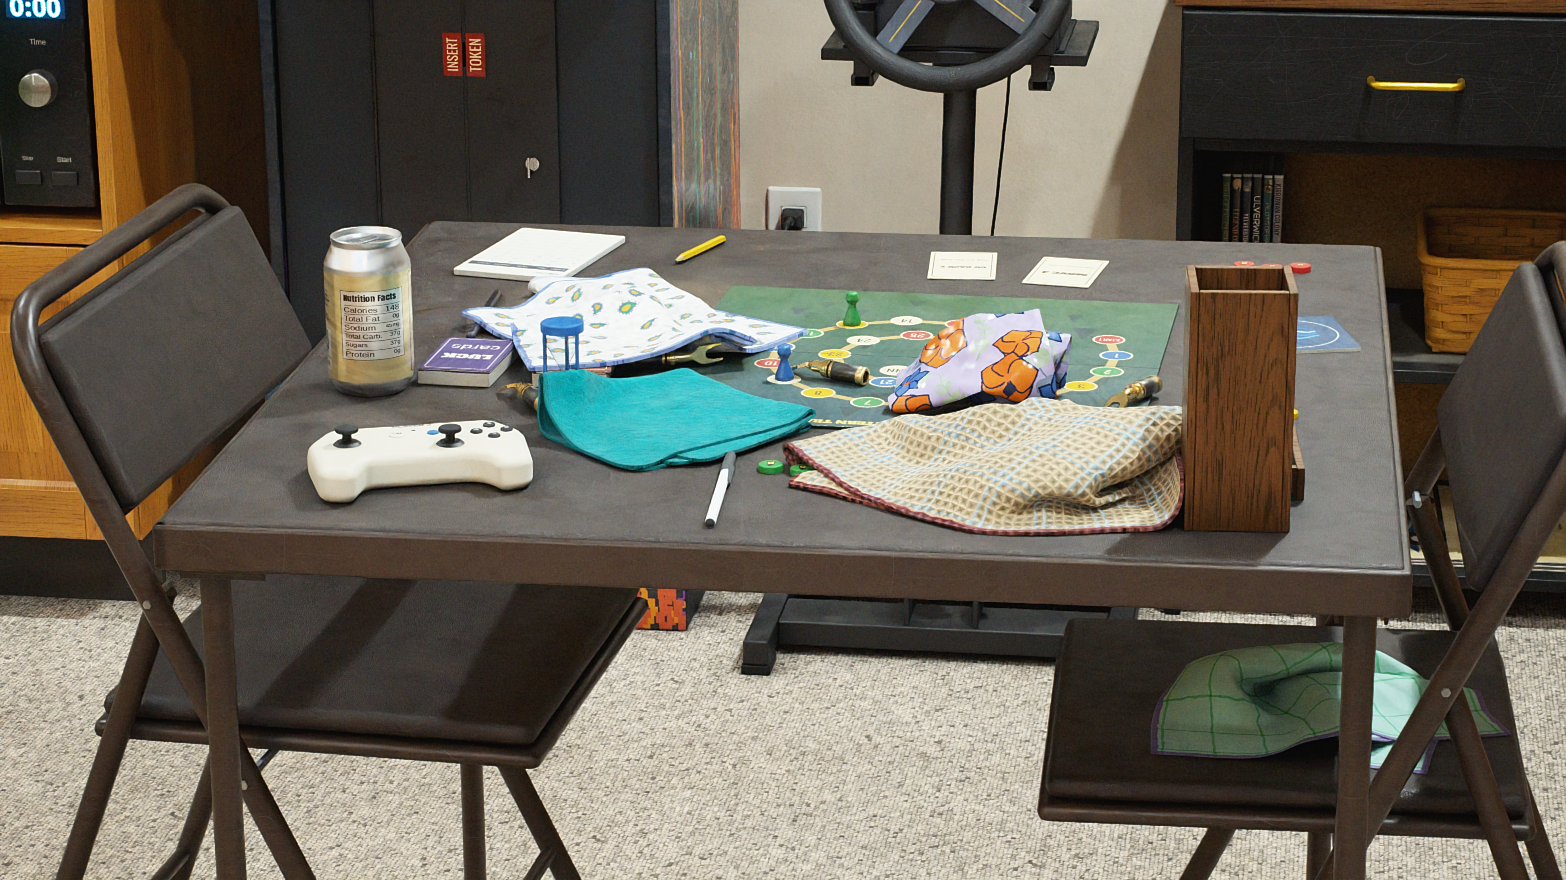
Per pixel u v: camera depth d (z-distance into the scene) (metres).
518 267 3.172
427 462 2.610
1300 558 2.462
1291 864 3.712
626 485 2.618
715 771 3.950
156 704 2.924
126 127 4.249
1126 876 3.686
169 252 3.045
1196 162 4.327
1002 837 3.779
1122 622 3.074
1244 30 4.156
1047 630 4.235
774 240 3.279
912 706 4.126
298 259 4.313
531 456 2.684
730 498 2.589
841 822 3.818
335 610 3.114
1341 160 4.573
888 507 2.558
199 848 3.391
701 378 2.818
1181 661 2.988
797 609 4.306
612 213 4.238
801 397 2.811
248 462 2.674
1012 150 4.654
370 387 2.819
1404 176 4.567
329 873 3.705
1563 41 4.106
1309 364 2.897
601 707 4.129
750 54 4.668
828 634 4.266
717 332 2.875
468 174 4.244
